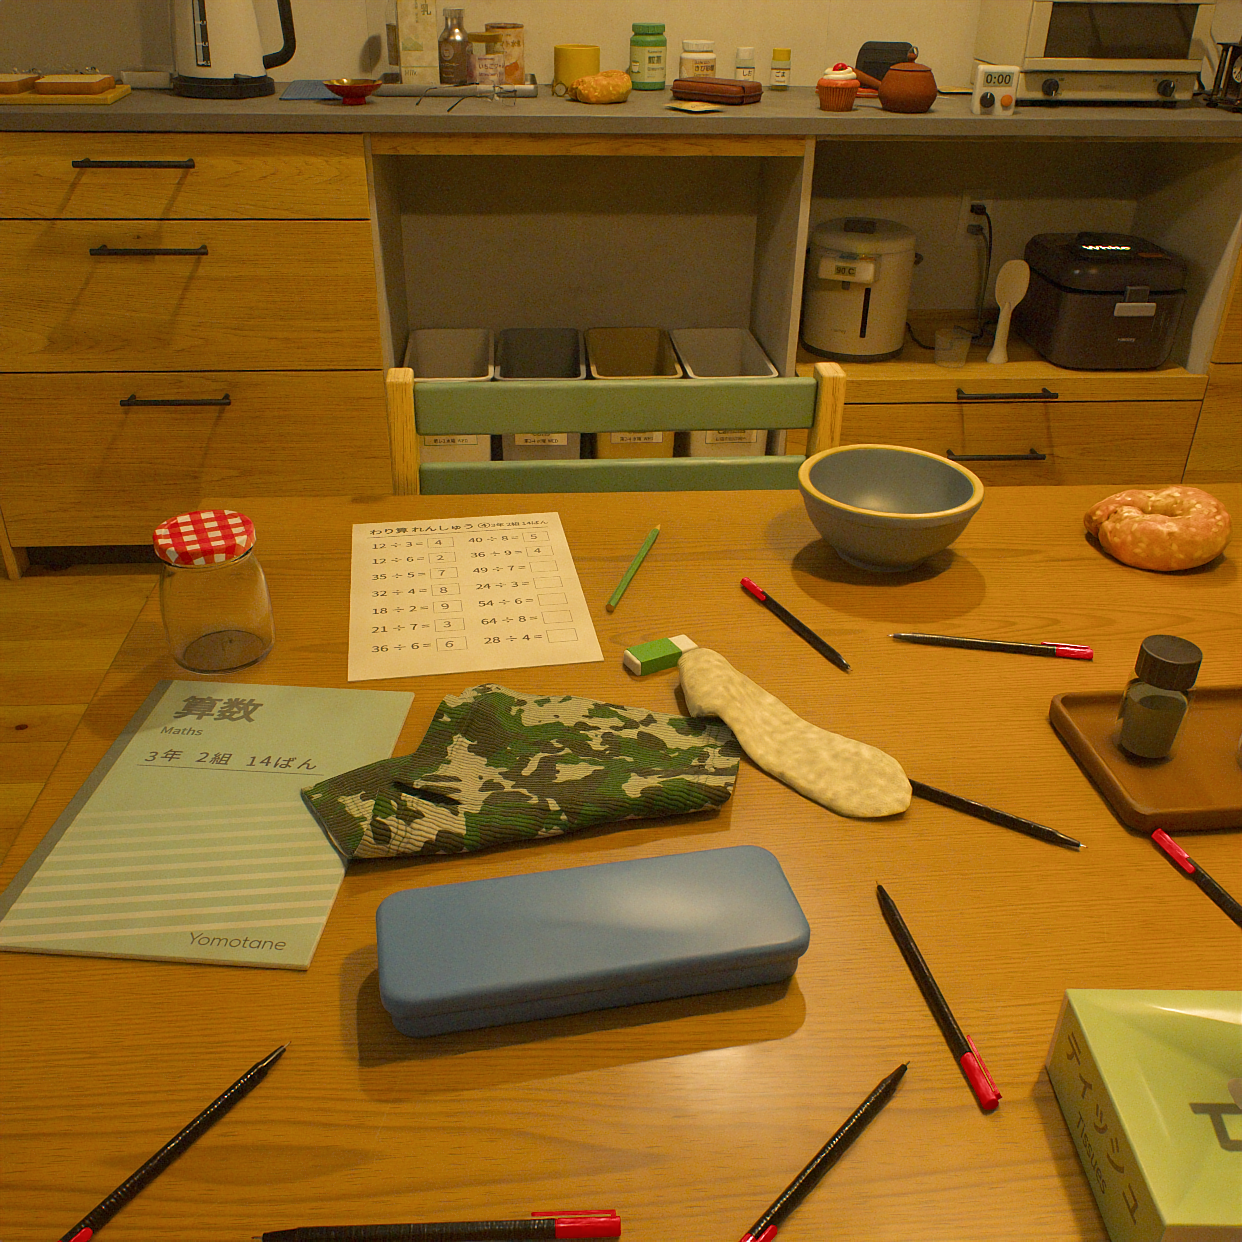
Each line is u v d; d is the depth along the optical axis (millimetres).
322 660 867
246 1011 587
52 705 2045
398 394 1101
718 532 1060
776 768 754
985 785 752
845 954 626
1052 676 863
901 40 2456
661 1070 561
